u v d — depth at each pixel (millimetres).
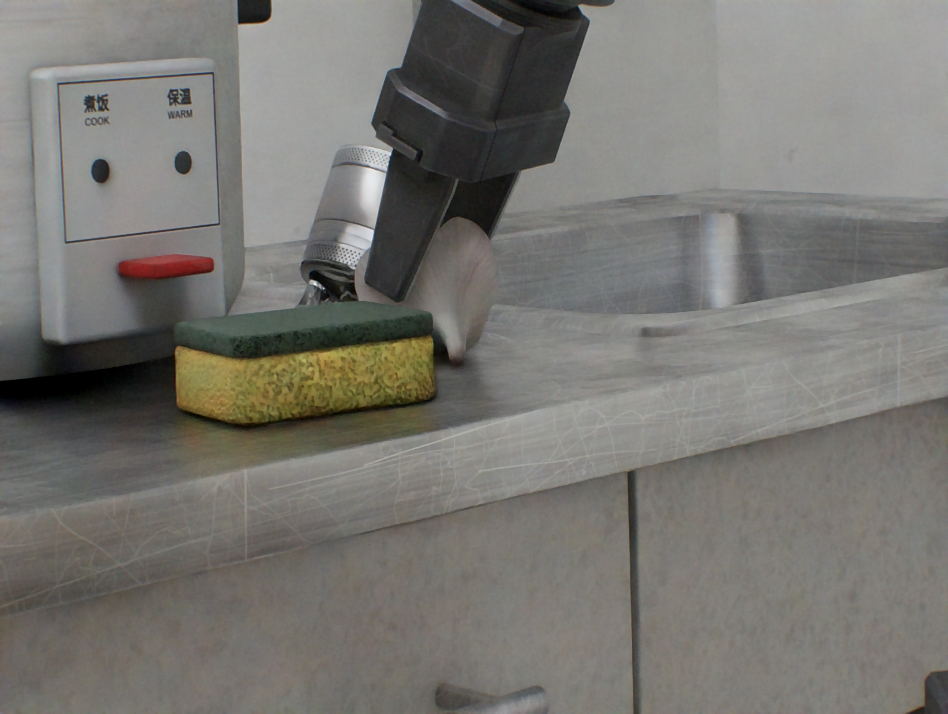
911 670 1283
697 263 1829
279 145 1727
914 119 1887
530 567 1094
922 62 1876
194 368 1047
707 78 2017
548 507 1099
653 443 1084
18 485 920
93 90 1086
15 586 869
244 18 1272
